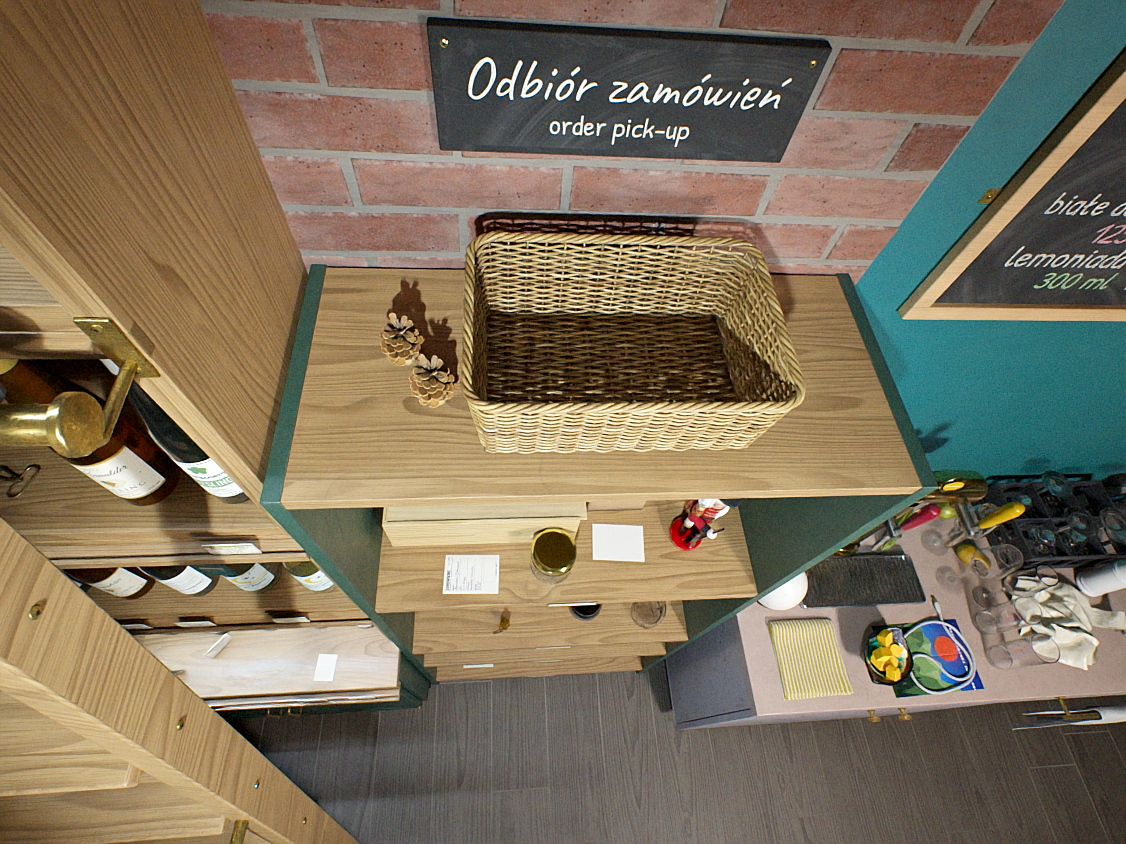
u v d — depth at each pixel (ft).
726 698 5.174
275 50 1.841
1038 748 7.251
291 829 2.842
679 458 2.272
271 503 2.048
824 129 2.192
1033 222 2.649
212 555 2.611
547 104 2.000
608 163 2.272
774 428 2.380
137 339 1.411
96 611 1.494
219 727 2.133
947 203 2.561
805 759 6.974
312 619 3.852
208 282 1.757
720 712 5.321
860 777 6.925
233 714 6.090
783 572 3.441
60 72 1.171
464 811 6.434
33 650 1.293
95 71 1.273
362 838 6.238
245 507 2.562
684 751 6.911
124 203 1.367
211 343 1.772
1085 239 2.763
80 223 1.223
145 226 1.447
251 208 2.066
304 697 4.797
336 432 2.206
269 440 2.207
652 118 2.067
